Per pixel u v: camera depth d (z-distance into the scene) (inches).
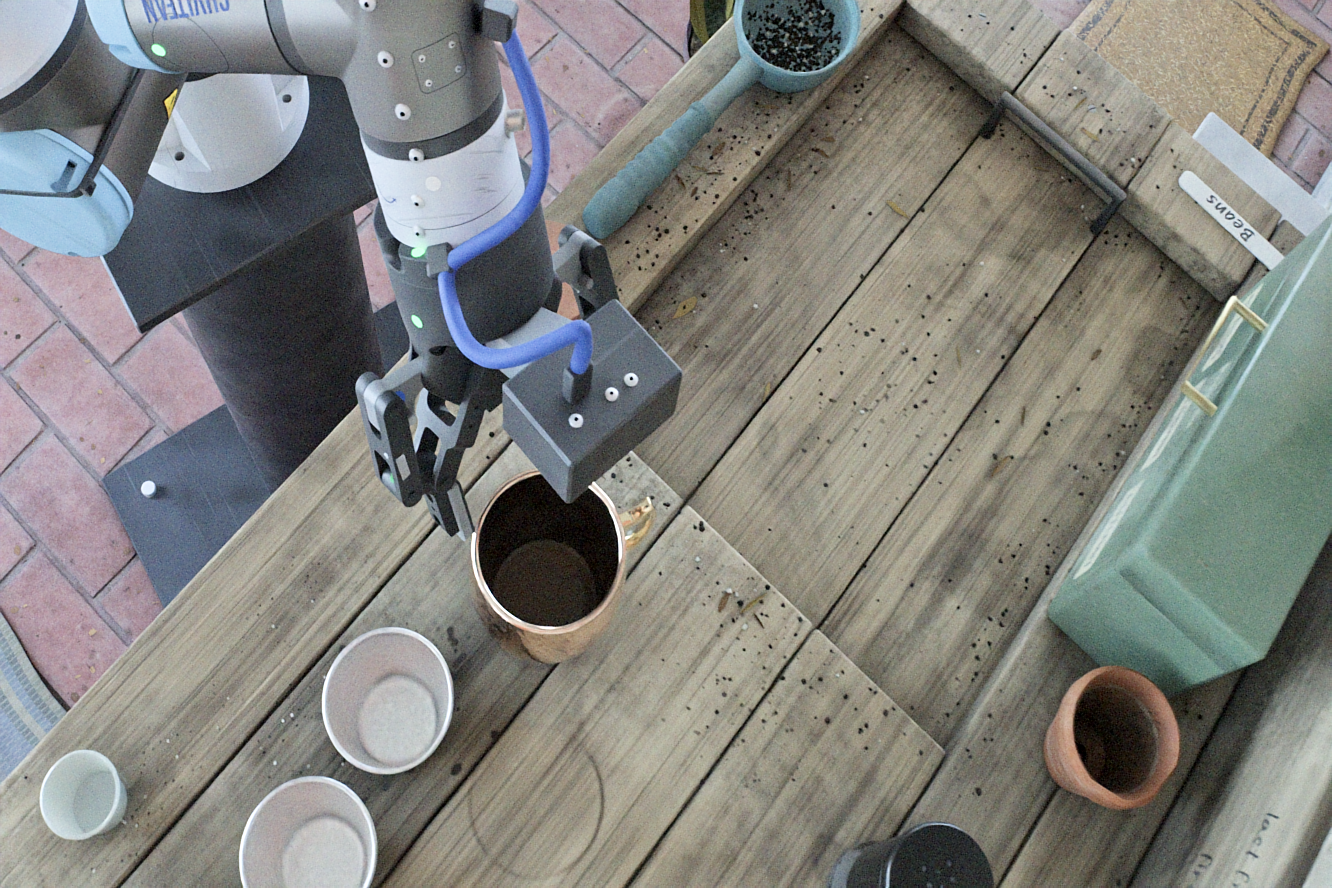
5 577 61.68
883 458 33.15
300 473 29.72
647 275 32.78
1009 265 35.77
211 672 27.85
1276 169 55.98
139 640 27.88
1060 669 30.49
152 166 30.12
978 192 36.51
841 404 33.53
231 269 30.07
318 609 28.66
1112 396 34.73
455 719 28.22
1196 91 82.25
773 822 28.34
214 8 17.88
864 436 33.30
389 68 17.75
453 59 17.98
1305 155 81.97
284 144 30.94
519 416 19.95
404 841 27.16
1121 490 32.24
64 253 24.79
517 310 20.94
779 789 28.61
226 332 36.33
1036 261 35.95
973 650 31.62
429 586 29.19
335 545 29.23
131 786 26.79
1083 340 35.23
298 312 36.20
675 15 78.94
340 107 32.02
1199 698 30.70
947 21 37.09
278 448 44.38
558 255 23.31
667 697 29.02
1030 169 37.06
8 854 25.97
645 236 33.17
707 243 34.71
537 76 76.02
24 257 67.70
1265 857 23.86
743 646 29.67
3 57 21.04
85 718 27.14
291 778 27.30
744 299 34.25
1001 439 33.80
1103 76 37.17
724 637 29.69
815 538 32.12
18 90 21.39
